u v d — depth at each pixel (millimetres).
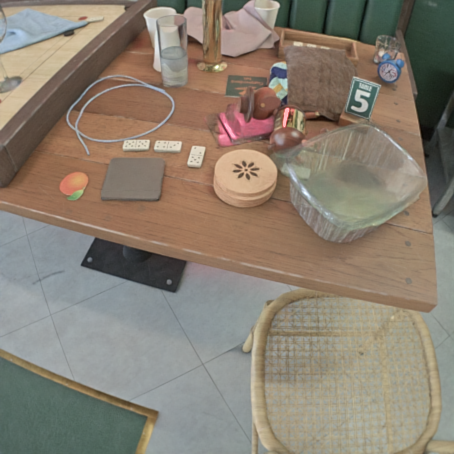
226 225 586
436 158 1819
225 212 602
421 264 546
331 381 721
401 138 733
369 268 542
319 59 766
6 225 1495
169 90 811
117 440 1004
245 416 1071
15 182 636
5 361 1130
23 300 1285
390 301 525
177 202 613
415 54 1572
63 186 629
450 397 1081
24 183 634
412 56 1585
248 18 939
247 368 1169
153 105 776
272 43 949
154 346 1207
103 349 1191
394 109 797
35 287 1321
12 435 976
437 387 694
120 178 632
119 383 1123
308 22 1473
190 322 1266
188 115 755
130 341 1214
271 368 740
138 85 822
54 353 1170
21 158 652
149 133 719
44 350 1173
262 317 808
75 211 597
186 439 1022
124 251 1401
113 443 997
